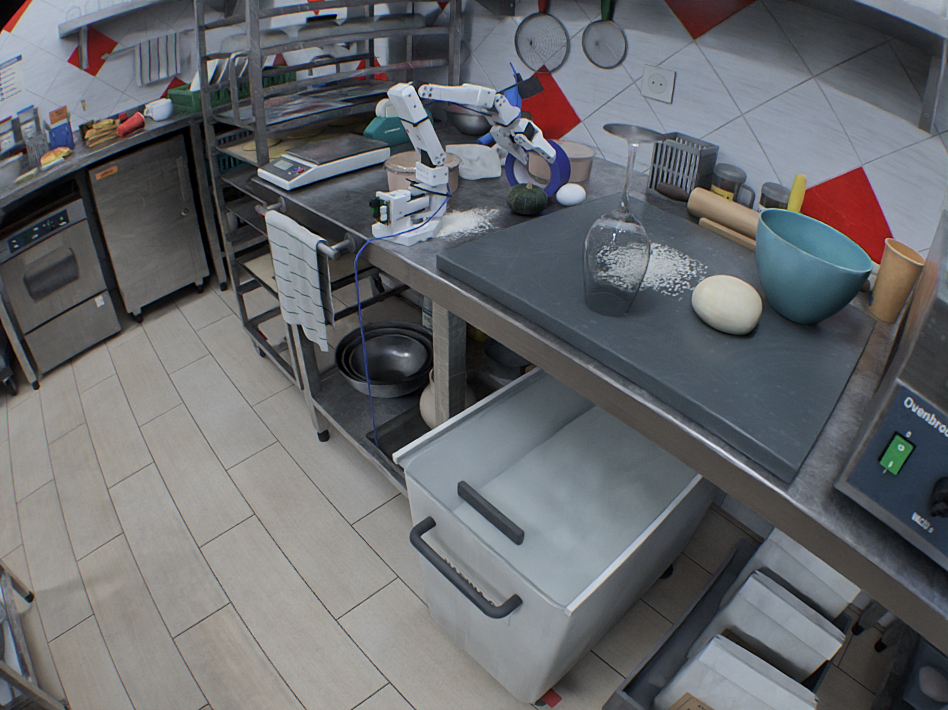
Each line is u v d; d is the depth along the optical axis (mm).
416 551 1409
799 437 514
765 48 828
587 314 658
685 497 772
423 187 824
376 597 1300
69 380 1852
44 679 955
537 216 937
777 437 513
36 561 1220
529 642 785
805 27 733
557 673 938
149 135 1653
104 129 1590
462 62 1441
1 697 744
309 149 1105
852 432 559
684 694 899
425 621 1260
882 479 424
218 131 2137
